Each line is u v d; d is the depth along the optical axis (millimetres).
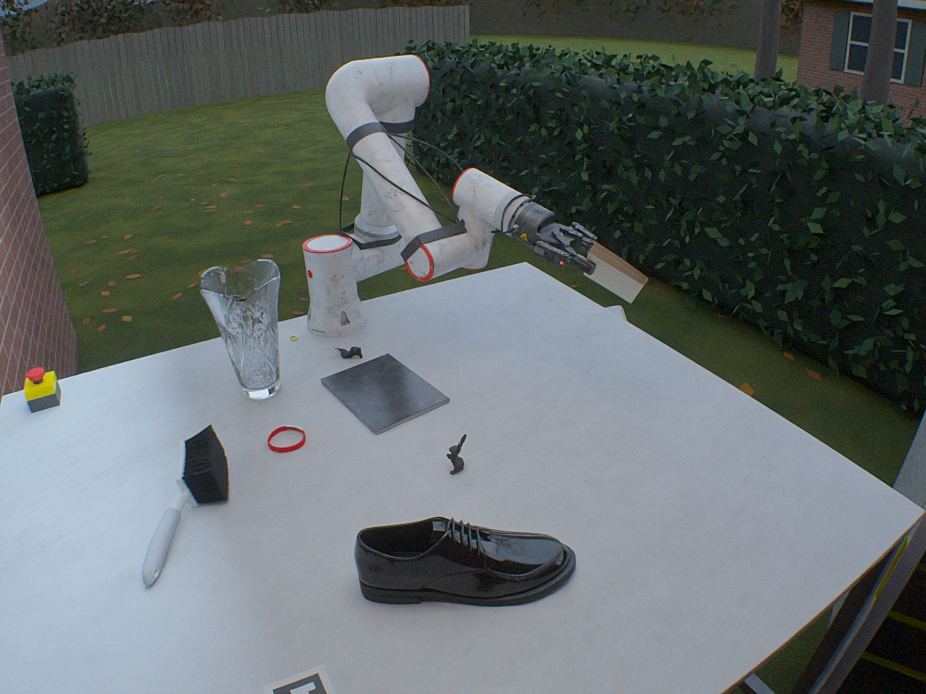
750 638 739
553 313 1572
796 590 799
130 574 847
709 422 1159
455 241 1170
